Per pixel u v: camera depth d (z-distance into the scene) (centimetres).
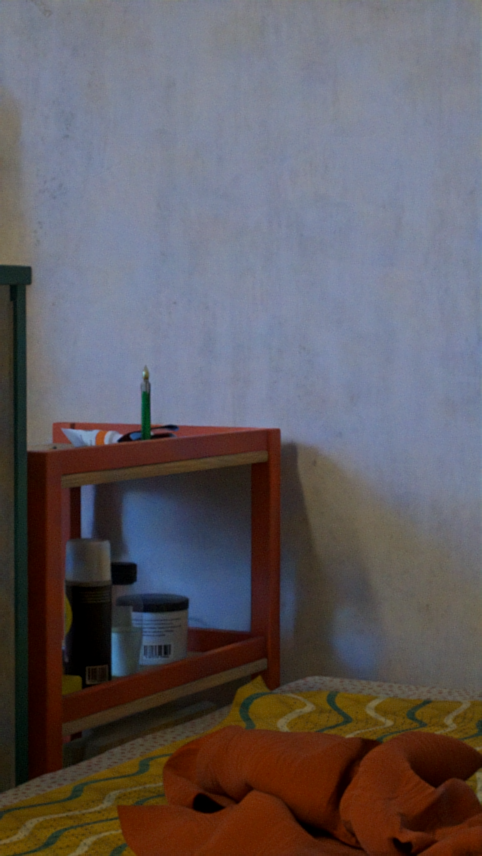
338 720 227.9
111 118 291.9
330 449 277.6
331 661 279.0
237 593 285.6
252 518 275.8
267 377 281.7
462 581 269.1
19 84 299.2
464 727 224.5
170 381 289.2
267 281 281.0
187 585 289.4
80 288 295.8
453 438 268.8
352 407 275.7
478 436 267.1
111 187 292.4
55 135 296.6
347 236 274.9
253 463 275.4
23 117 299.2
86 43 293.3
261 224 281.1
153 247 289.5
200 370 286.8
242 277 282.9
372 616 275.7
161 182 288.4
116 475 238.7
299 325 279.0
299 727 224.4
